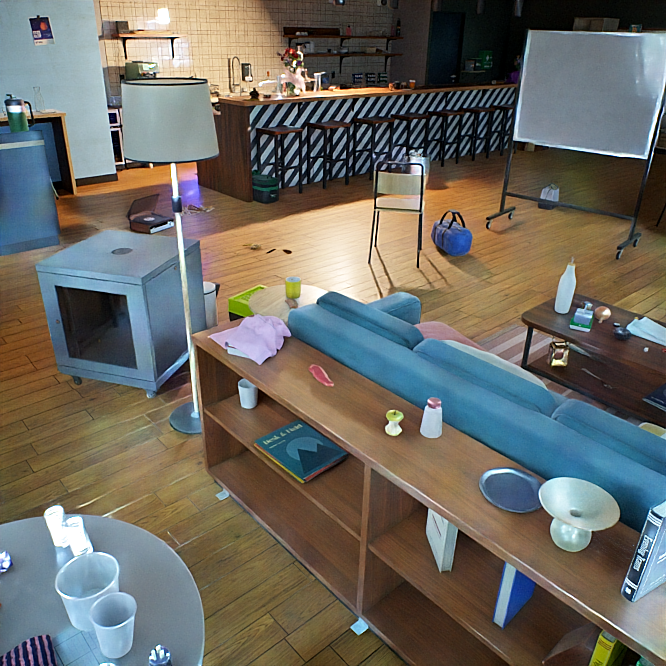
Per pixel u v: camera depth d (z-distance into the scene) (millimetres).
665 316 4208
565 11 11175
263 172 7147
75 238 5531
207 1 8688
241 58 9373
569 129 5411
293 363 2080
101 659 1064
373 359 2017
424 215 6413
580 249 5496
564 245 5592
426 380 1873
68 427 2921
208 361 2334
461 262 5122
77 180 7298
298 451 2118
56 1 6474
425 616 1909
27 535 1327
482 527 1403
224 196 6996
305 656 1869
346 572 2062
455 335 2627
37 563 1258
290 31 9745
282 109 7011
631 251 5476
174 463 2696
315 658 1864
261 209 6514
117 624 1107
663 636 1147
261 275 4770
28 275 4693
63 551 1289
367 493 1691
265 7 9334
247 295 3736
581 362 3248
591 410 1650
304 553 2135
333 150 7752
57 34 6597
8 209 4956
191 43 8757
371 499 1703
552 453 1575
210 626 1958
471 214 6485
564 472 1551
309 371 2033
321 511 2324
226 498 2500
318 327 2212
